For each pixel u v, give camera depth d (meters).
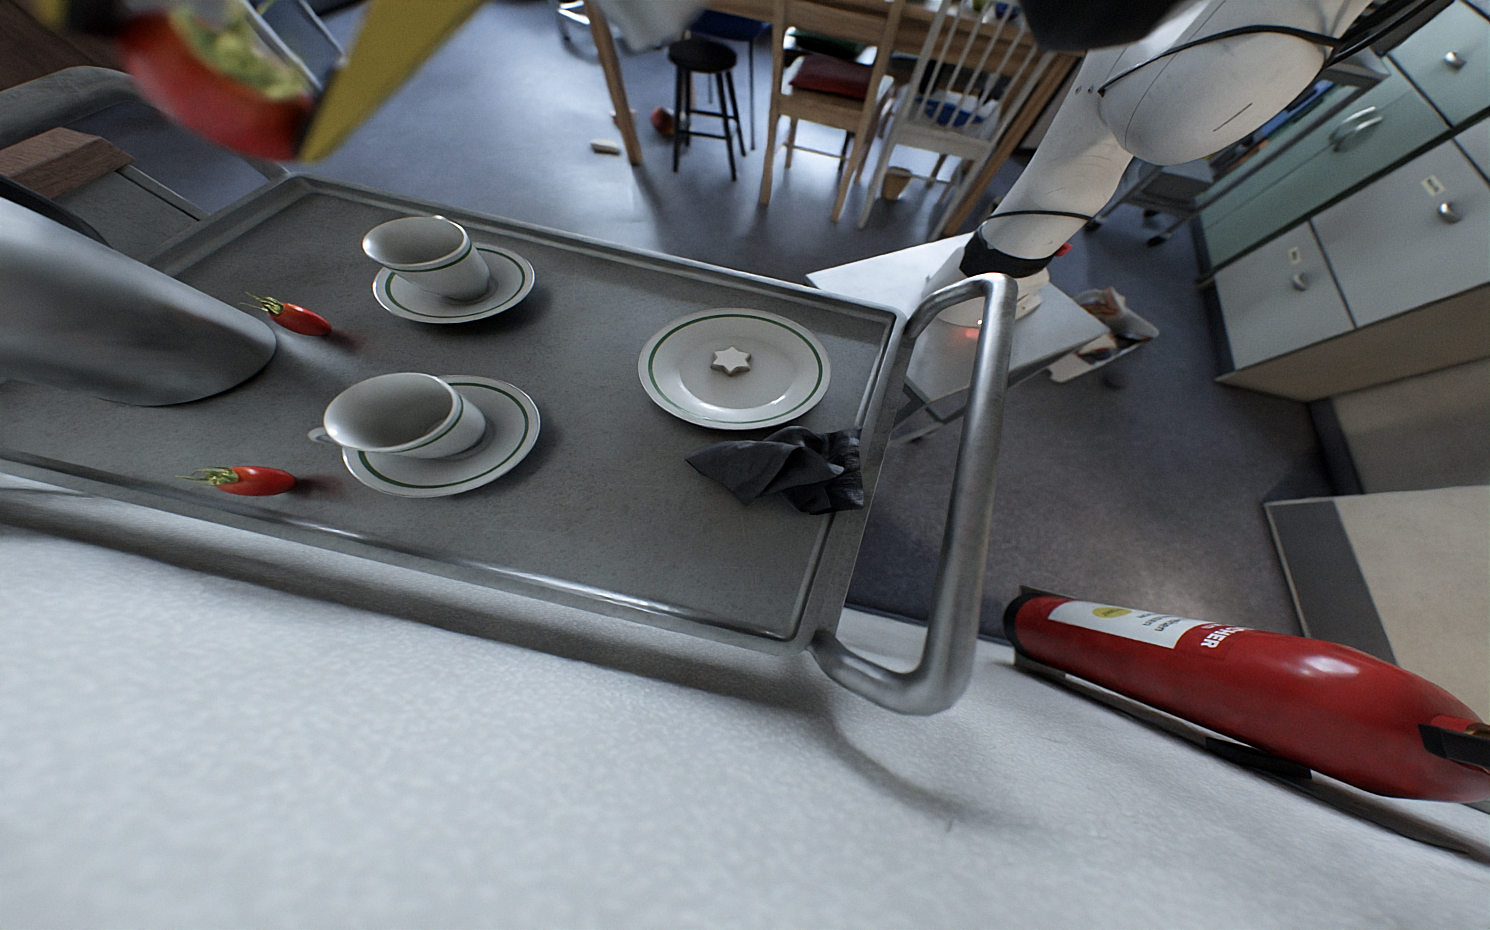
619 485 0.308
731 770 0.170
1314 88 1.951
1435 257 1.087
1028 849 0.163
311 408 0.312
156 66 0.082
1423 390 1.283
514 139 1.810
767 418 0.330
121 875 0.081
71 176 0.375
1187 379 1.551
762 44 2.475
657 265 0.411
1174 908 0.148
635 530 0.295
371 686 0.170
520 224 0.402
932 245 0.685
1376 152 1.322
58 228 0.230
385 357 0.338
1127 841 0.188
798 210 1.782
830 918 0.110
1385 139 1.312
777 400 0.350
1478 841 0.313
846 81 1.355
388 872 0.094
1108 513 1.257
